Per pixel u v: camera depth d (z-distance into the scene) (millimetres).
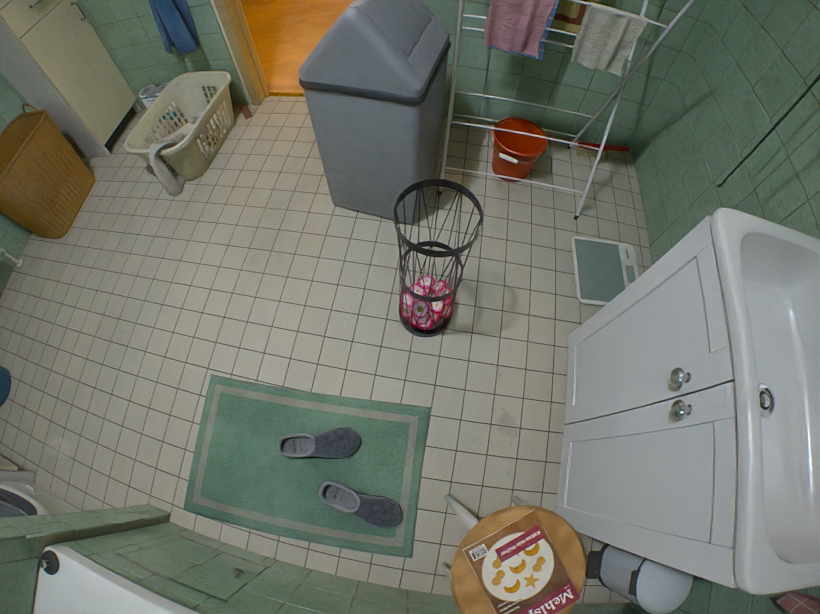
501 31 918
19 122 1306
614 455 764
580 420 978
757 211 810
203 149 1564
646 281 751
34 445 1159
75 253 1516
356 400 1236
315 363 1294
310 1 2336
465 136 1690
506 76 1456
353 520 1086
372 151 1161
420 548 1051
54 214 1454
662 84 1257
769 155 752
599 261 1389
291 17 2239
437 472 1144
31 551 528
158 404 1238
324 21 2185
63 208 1508
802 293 538
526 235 1470
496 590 626
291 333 1336
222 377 1273
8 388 1238
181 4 1256
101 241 1533
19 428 1184
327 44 828
